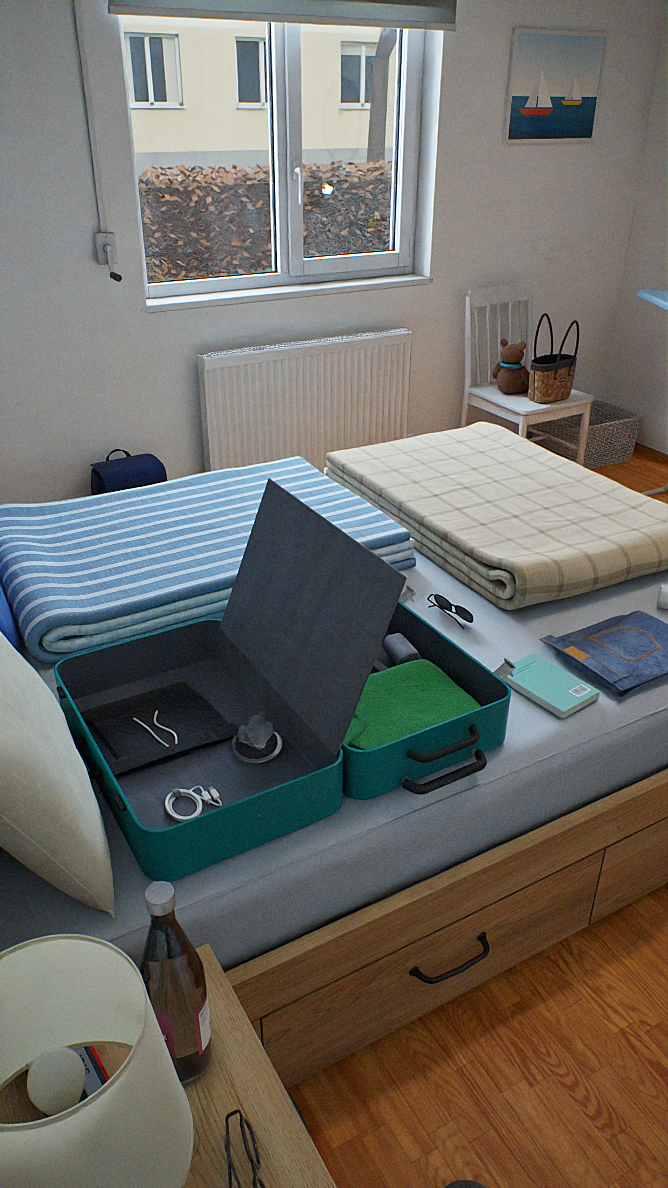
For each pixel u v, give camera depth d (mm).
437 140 3588
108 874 1305
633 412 4423
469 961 1642
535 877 1703
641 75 3943
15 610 1917
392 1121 1575
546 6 3569
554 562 2055
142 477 3295
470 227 3846
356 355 3693
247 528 2250
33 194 2944
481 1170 1503
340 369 3688
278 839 1450
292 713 1613
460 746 1524
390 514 2467
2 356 3119
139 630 1942
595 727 1725
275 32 3212
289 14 3074
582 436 4010
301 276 3681
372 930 1505
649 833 1862
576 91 3794
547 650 1950
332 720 1484
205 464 3631
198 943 1371
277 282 3639
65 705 1641
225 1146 977
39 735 1274
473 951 1709
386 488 2490
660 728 1792
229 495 2435
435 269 3851
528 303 4079
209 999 1163
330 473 2740
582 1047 1700
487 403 3954
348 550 1495
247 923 1409
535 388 3792
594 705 1775
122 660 1769
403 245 3831
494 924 1704
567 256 4183
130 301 3257
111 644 1916
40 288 3083
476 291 3889
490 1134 1556
